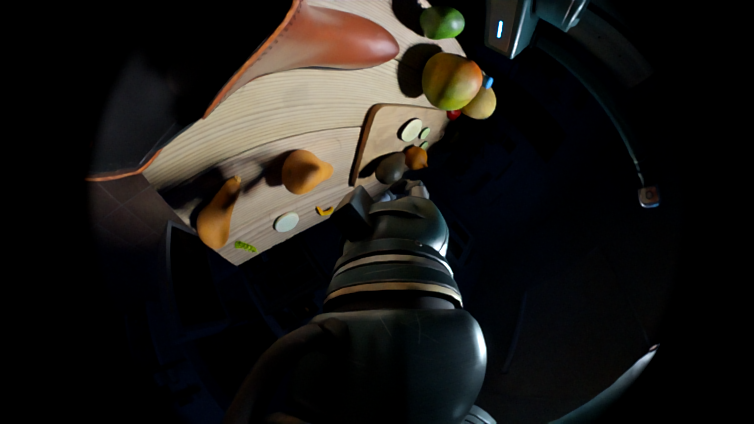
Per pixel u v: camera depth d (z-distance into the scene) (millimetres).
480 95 255
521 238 2269
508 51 94
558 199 1417
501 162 2211
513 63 679
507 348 580
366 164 356
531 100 1174
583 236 537
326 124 206
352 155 322
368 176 409
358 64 111
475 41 797
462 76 156
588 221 512
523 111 1426
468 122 644
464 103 218
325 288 1642
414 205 90
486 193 2657
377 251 54
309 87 129
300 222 360
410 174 708
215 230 89
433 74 178
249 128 104
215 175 91
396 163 356
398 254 54
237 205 157
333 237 1698
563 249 853
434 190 3492
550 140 1230
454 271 2126
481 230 2982
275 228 275
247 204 178
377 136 298
